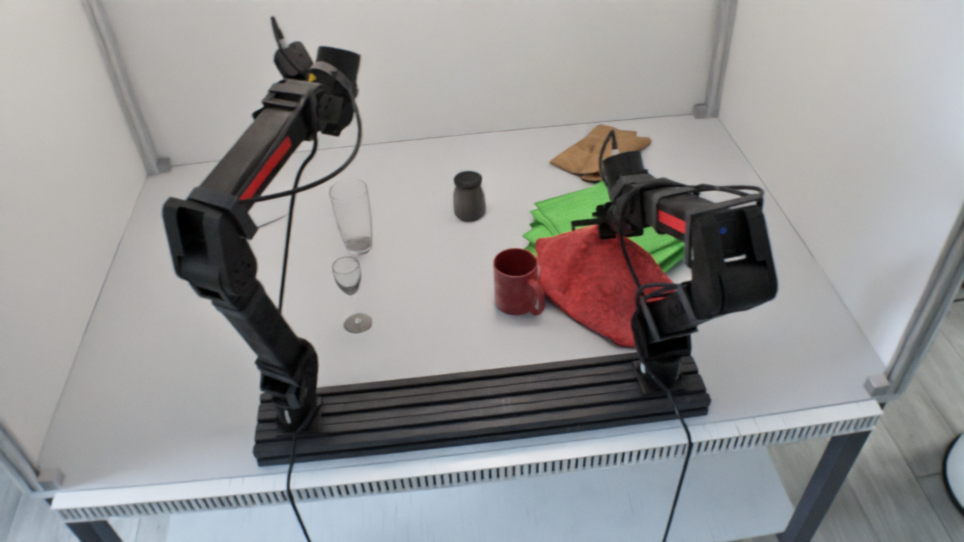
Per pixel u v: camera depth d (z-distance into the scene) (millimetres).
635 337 1118
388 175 1733
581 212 1513
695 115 1850
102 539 1251
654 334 1073
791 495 1881
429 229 1572
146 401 1255
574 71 1764
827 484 1370
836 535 1785
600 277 1340
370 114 1787
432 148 1811
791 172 1496
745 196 872
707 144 1764
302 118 952
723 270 851
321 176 1746
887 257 1186
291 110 934
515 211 1603
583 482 1694
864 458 1947
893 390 1167
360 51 1676
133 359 1331
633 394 1164
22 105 1231
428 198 1655
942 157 1017
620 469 1714
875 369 1219
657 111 1860
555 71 1759
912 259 1117
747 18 1610
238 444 1179
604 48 1731
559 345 1305
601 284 1335
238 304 910
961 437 1841
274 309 986
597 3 1654
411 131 1830
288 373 1052
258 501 1133
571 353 1289
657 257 1402
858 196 1255
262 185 900
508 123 1842
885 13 1107
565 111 1835
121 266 1536
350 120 1049
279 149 917
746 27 1621
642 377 1181
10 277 1150
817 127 1368
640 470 1708
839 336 1281
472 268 1471
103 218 1526
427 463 1140
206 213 820
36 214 1252
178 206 834
